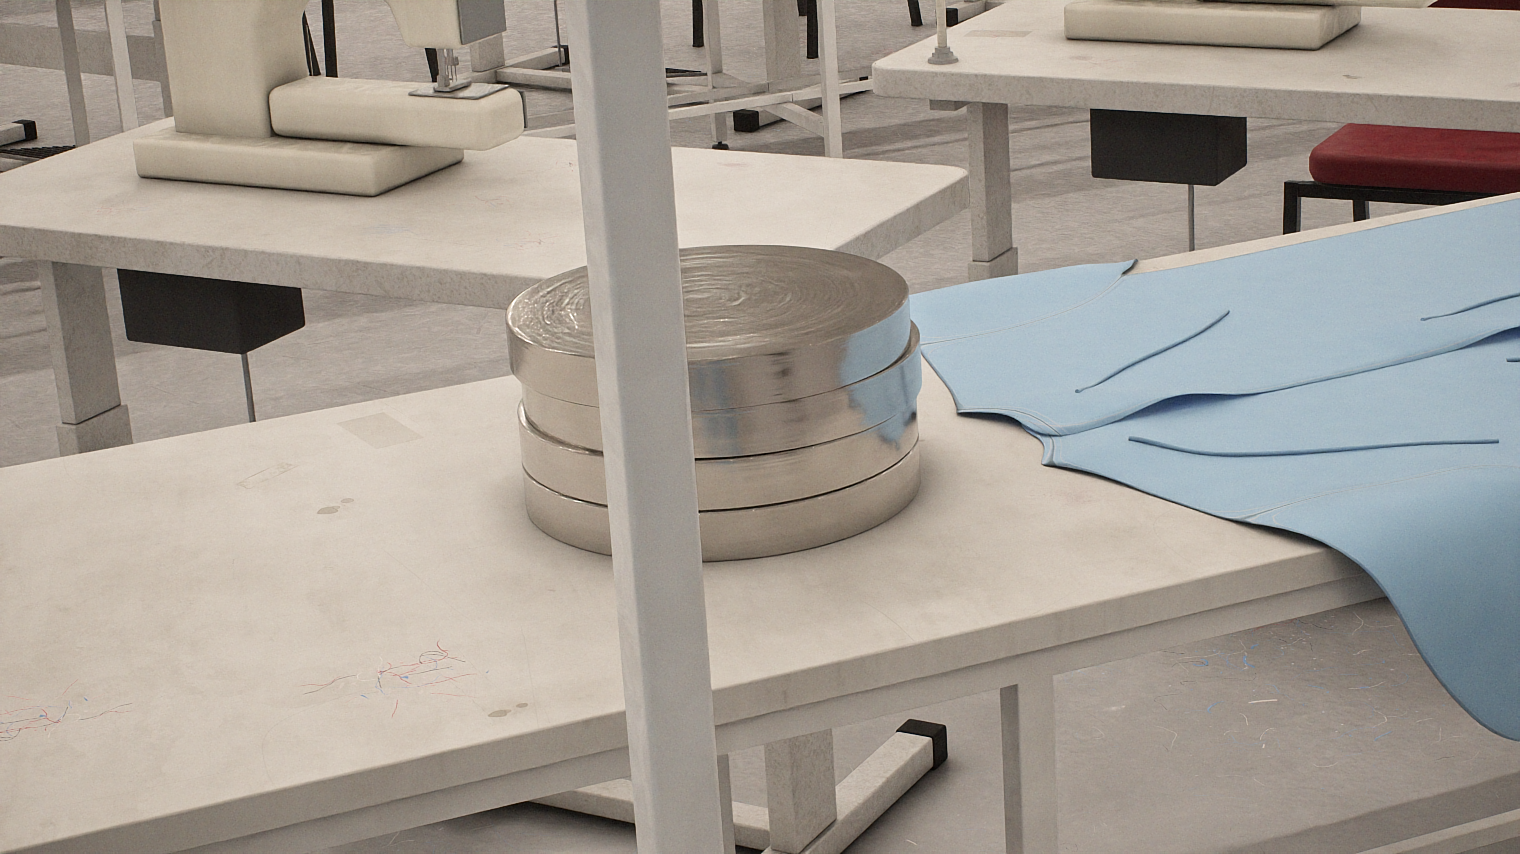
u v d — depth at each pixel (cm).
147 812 174.4
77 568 215.7
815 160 328.2
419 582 208.5
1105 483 219.3
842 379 207.9
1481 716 208.6
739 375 204.1
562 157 337.9
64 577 214.1
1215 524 209.5
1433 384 236.3
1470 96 338.3
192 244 309.7
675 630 112.1
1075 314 262.1
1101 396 235.4
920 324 262.2
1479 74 349.5
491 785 184.0
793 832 313.8
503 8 322.8
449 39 316.8
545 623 199.4
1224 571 200.7
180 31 336.4
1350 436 225.4
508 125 322.6
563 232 303.8
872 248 298.4
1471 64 355.3
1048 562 204.4
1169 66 365.6
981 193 393.2
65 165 351.0
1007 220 400.4
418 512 222.9
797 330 209.0
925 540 210.1
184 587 210.5
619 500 110.8
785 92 625.4
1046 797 202.0
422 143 324.1
